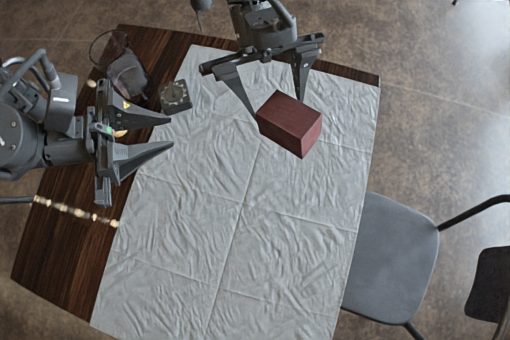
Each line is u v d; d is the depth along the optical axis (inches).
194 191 25.88
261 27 11.26
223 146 27.12
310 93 28.81
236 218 25.23
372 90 29.03
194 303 23.07
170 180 26.15
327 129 27.69
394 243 36.55
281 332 22.45
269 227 25.03
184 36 30.96
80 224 24.83
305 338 22.30
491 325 48.11
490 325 48.13
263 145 27.17
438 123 61.22
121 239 24.51
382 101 62.53
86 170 26.37
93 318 22.32
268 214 25.35
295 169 26.53
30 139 10.23
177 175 26.29
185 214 25.27
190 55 30.12
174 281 23.57
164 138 27.33
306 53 14.83
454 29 70.02
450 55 67.13
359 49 66.63
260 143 27.23
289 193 25.90
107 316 22.45
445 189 56.78
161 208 25.39
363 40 67.50
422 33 68.95
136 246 24.37
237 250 24.44
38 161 11.80
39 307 48.60
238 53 15.26
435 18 70.90
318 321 22.72
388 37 68.05
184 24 68.59
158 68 29.70
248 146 27.14
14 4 74.21
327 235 24.84
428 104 62.59
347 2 71.34
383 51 66.66
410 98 62.93
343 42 67.14
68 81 10.08
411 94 63.25
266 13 12.08
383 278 35.24
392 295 34.49
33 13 72.16
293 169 26.53
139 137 27.39
